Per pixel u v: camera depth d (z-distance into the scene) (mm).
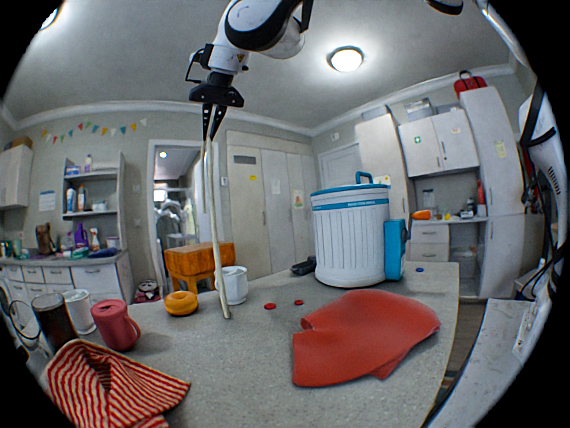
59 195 983
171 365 187
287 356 229
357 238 442
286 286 536
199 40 1004
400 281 411
